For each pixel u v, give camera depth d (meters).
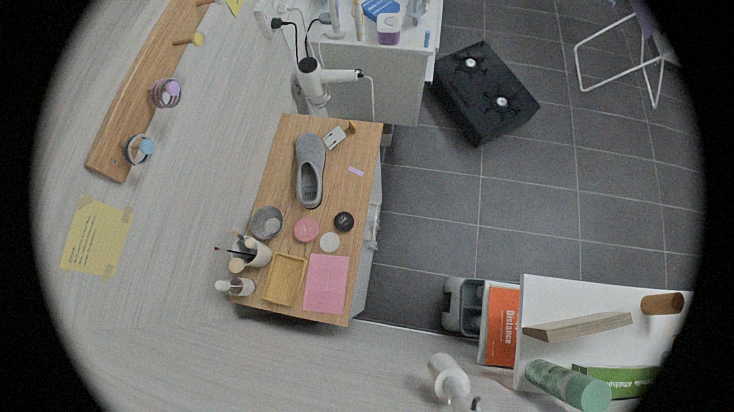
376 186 1.175
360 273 1.028
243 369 0.418
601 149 1.762
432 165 1.799
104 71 0.364
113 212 0.418
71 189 0.343
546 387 0.460
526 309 0.585
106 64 0.364
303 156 0.846
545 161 1.761
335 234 0.830
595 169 1.723
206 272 0.689
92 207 0.380
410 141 1.860
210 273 0.706
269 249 0.815
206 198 0.656
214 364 0.408
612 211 1.634
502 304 0.813
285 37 0.913
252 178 0.854
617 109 1.847
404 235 1.675
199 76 0.569
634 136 1.776
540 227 1.637
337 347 0.724
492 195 1.715
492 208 1.691
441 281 1.583
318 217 0.853
